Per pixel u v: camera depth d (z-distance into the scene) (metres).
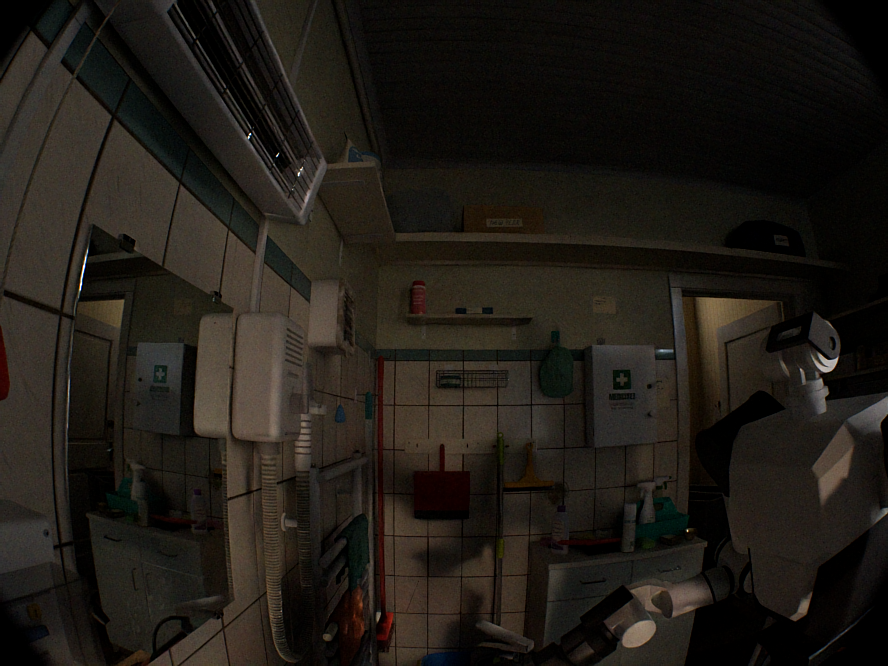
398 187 2.315
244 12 0.389
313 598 0.763
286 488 0.894
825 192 2.034
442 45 1.466
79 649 0.239
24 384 0.250
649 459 2.031
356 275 1.681
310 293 1.103
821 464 0.328
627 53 1.406
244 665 0.567
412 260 2.217
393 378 2.136
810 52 1.069
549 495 2.019
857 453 0.294
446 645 1.886
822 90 1.247
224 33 0.357
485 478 2.042
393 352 2.159
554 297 2.189
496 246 2.027
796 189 2.138
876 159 1.491
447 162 2.313
